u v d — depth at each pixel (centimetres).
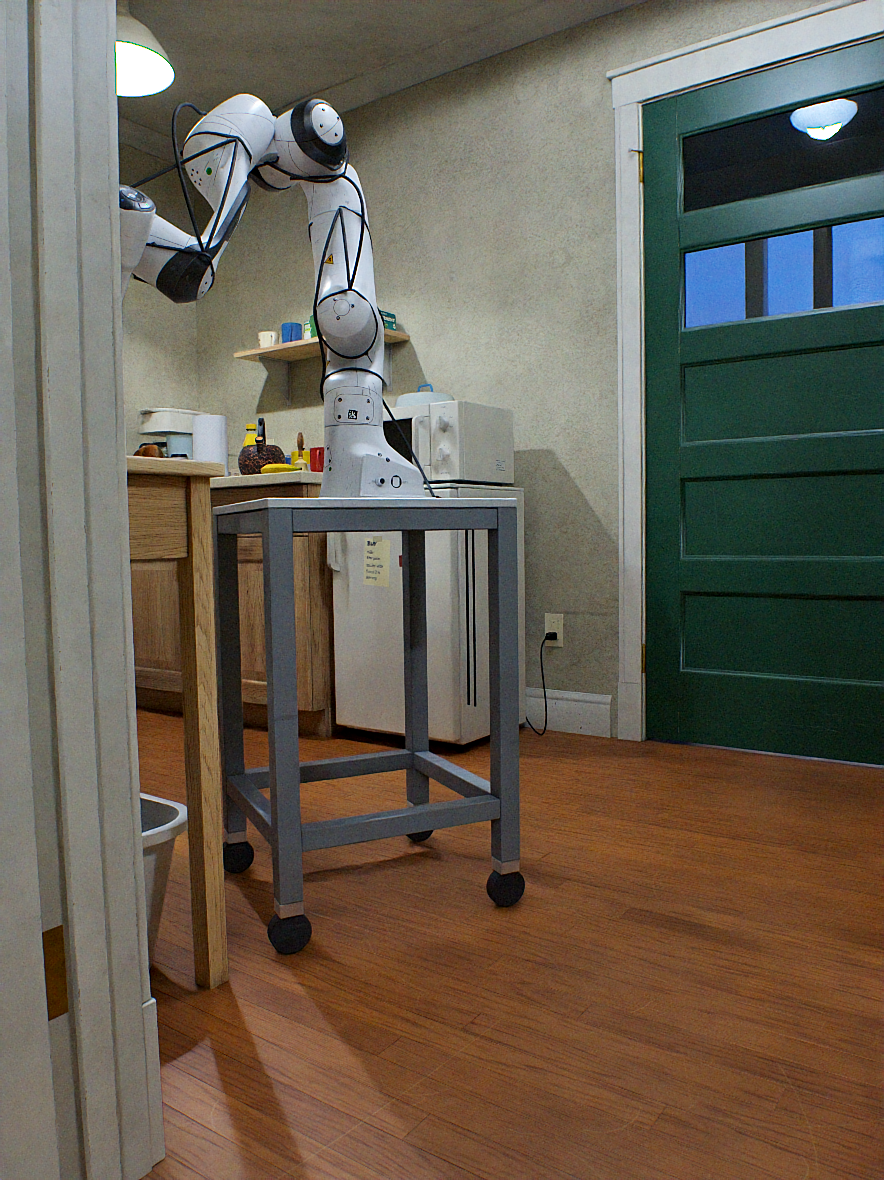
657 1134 98.8
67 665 83.5
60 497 82.4
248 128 144.3
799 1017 122.2
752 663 268.8
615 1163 94.2
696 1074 109.9
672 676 282.7
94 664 87.1
